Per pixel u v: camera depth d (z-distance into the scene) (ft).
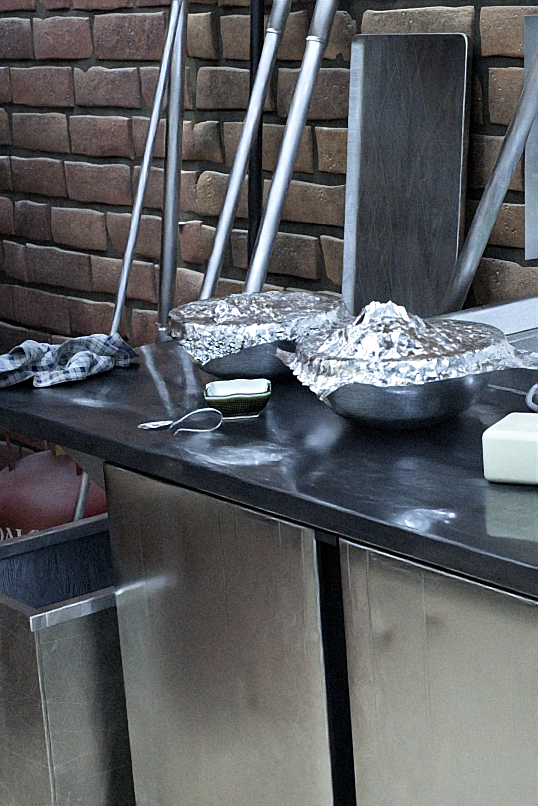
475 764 5.990
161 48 11.367
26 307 13.330
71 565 8.796
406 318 7.032
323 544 6.561
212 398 7.325
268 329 7.696
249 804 7.140
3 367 8.209
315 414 7.378
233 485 6.616
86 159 12.330
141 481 7.319
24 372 8.234
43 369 8.341
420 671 6.126
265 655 6.850
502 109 9.099
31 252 13.102
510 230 9.220
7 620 7.814
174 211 10.755
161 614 7.392
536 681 5.673
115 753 7.962
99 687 7.865
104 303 12.459
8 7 12.717
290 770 6.865
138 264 12.046
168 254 10.782
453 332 7.096
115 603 7.821
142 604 7.496
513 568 5.507
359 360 6.817
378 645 6.283
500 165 8.573
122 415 7.595
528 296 8.815
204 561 7.060
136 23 11.516
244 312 7.837
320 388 6.861
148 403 7.766
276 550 6.659
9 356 8.349
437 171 9.396
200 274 11.517
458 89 9.234
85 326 12.721
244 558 6.835
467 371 6.795
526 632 5.666
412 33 9.397
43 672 7.691
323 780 6.708
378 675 6.316
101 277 12.414
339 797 6.775
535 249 8.820
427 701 6.127
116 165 12.033
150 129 10.383
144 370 8.392
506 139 8.536
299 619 6.627
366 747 6.453
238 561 6.872
